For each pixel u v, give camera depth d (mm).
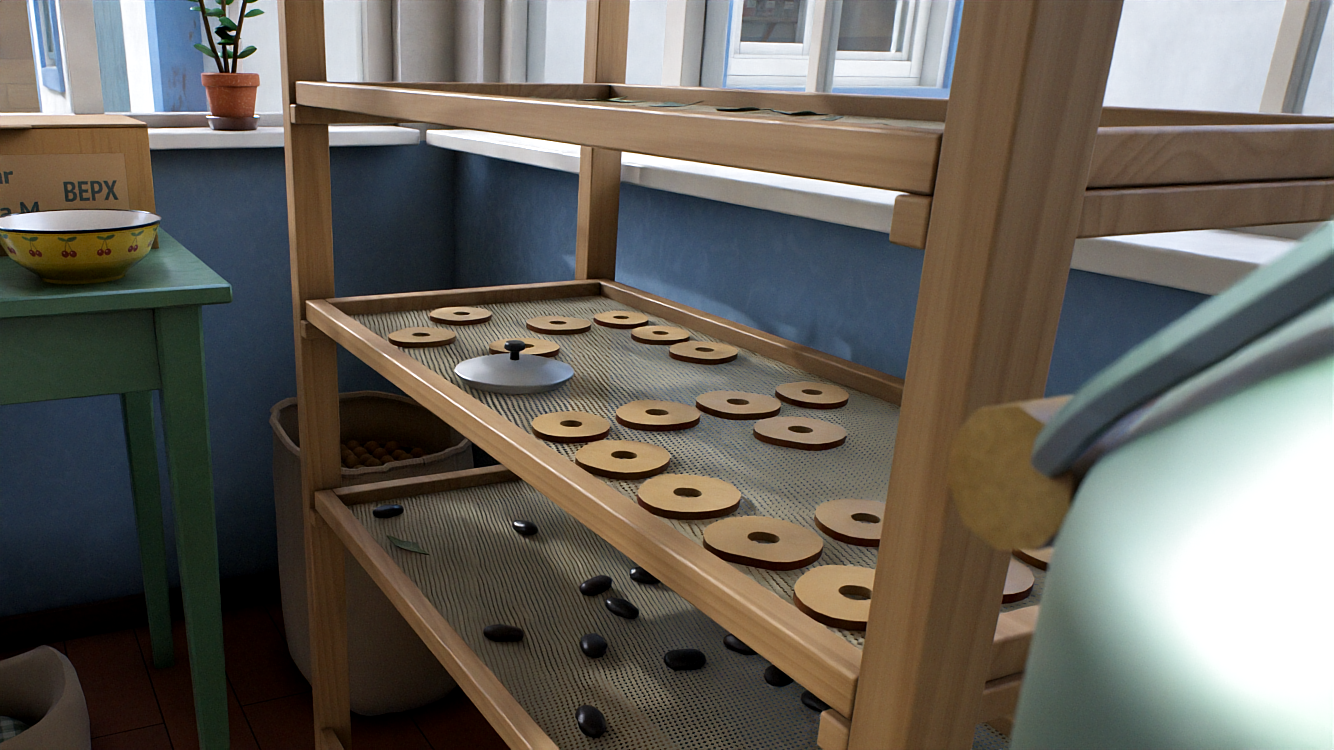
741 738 832
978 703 446
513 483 1334
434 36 1899
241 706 1778
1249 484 78
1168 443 93
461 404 824
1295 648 68
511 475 1333
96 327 1209
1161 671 76
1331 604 67
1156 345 93
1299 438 76
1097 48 354
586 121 598
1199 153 442
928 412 400
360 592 1630
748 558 601
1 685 1685
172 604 2033
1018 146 354
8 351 1180
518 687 895
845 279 1131
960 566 412
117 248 1173
